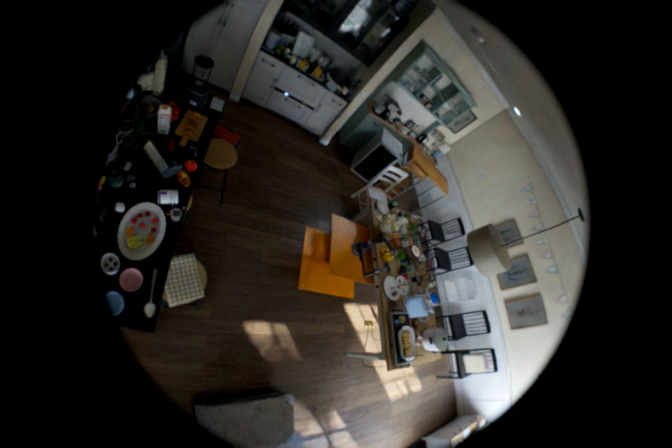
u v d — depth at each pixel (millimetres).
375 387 2616
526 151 3515
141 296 1006
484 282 3632
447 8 1448
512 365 2892
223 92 3015
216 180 2463
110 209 1040
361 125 3843
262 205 2707
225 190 2486
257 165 2895
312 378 2223
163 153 1234
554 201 3005
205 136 1598
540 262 3003
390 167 3166
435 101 3767
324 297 2720
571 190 1471
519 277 3198
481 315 3529
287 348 2208
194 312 1839
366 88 3041
